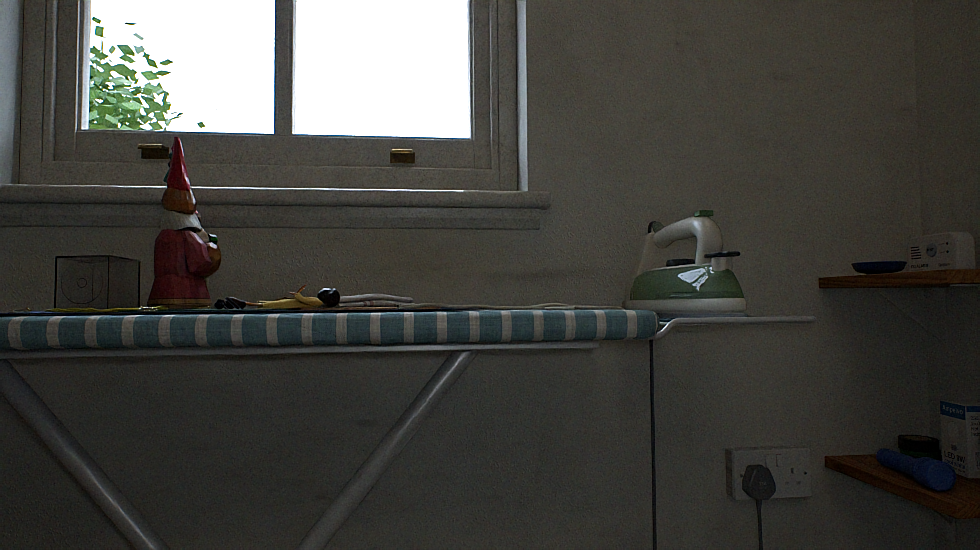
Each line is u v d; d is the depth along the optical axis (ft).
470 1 4.228
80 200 3.345
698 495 3.799
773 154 3.969
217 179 3.898
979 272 3.022
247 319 2.237
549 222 3.771
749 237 3.922
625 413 3.770
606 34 3.874
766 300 3.915
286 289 3.566
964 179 3.752
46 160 3.783
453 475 3.628
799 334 3.930
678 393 3.816
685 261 3.205
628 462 3.757
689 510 3.788
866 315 3.991
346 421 3.571
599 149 3.832
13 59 3.713
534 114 3.793
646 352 3.804
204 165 3.893
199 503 3.454
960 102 3.778
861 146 4.046
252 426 3.507
